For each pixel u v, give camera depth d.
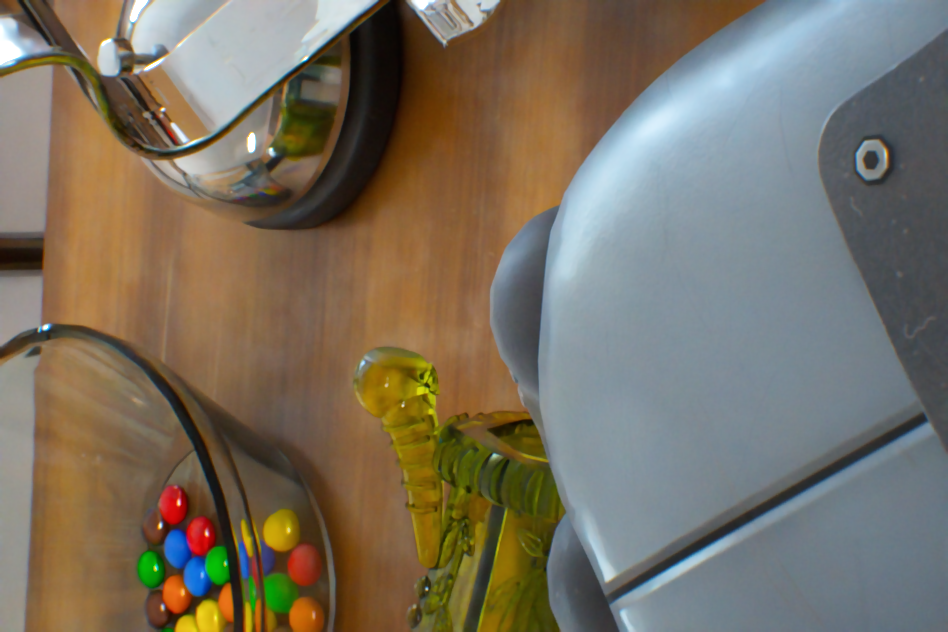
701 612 0.173
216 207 0.608
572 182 0.187
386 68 0.592
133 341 0.687
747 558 0.168
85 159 0.702
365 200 0.611
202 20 0.584
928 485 0.155
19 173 1.261
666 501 0.173
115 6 0.689
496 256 0.576
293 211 0.612
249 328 0.648
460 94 0.584
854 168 0.155
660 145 0.173
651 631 0.179
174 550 0.656
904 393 0.155
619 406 0.176
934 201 0.151
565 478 0.185
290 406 0.636
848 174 0.156
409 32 0.597
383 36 0.592
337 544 0.623
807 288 0.160
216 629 0.645
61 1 0.708
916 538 0.157
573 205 0.184
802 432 0.162
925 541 0.157
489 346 0.579
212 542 0.647
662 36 0.535
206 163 0.593
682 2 0.530
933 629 0.158
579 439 0.181
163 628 0.665
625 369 0.175
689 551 0.172
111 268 0.694
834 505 0.161
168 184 0.610
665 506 0.173
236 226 0.651
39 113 1.270
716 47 0.174
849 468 0.160
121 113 0.491
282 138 0.586
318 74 0.583
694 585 0.173
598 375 0.178
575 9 0.554
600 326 0.177
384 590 0.610
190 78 0.503
